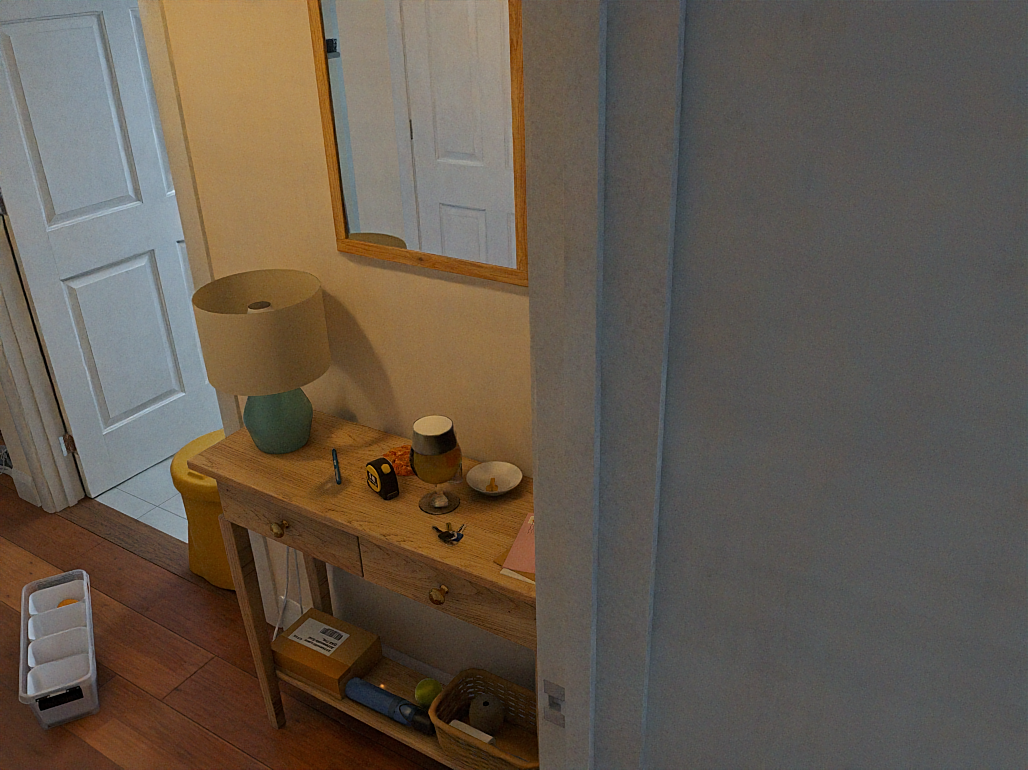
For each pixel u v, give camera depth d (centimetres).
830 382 64.2
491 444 175.8
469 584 151.1
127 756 209.9
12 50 251.9
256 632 201.1
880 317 60.2
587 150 64.3
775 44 56.6
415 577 158.5
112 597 262.8
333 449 181.1
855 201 58.0
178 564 276.0
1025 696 65.9
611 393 73.7
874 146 55.9
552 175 68.1
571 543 81.7
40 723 219.3
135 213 298.5
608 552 81.4
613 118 63.5
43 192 270.5
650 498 76.1
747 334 66.2
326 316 186.4
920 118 53.8
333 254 177.6
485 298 161.2
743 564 75.1
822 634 73.7
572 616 85.8
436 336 171.7
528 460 172.1
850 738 76.6
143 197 299.6
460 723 188.4
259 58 166.6
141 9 176.2
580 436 75.9
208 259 198.9
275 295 184.6
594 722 92.5
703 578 78.1
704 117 61.1
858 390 63.2
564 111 64.0
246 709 222.6
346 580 223.5
